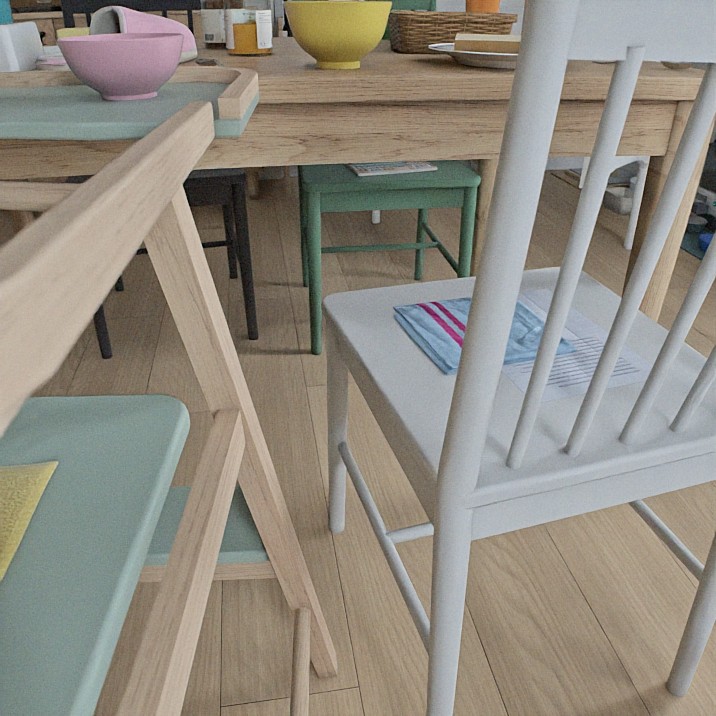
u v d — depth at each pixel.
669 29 0.330
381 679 0.861
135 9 1.628
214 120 0.408
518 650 0.900
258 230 2.485
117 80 0.466
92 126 0.404
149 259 2.218
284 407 1.432
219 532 0.423
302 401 1.453
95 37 0.512
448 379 0.695
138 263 2.185
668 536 0.818
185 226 0.399
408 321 0.807
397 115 0.764
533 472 0.560
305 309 1.870
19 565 0.334
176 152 0.295
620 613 0.953
